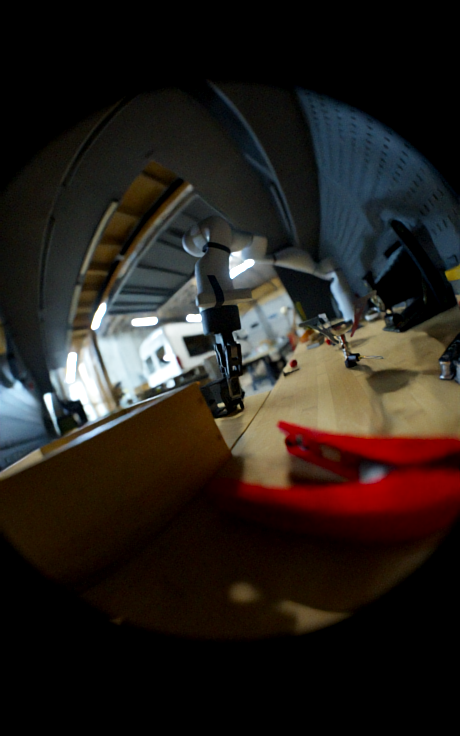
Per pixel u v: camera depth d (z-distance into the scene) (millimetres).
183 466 122
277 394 297
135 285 2040
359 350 282
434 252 109
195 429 146
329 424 137
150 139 194
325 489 51
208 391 358
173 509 98
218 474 141
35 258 239
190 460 130
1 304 215
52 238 370
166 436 123
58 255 488
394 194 110
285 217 740
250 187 655
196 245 277
